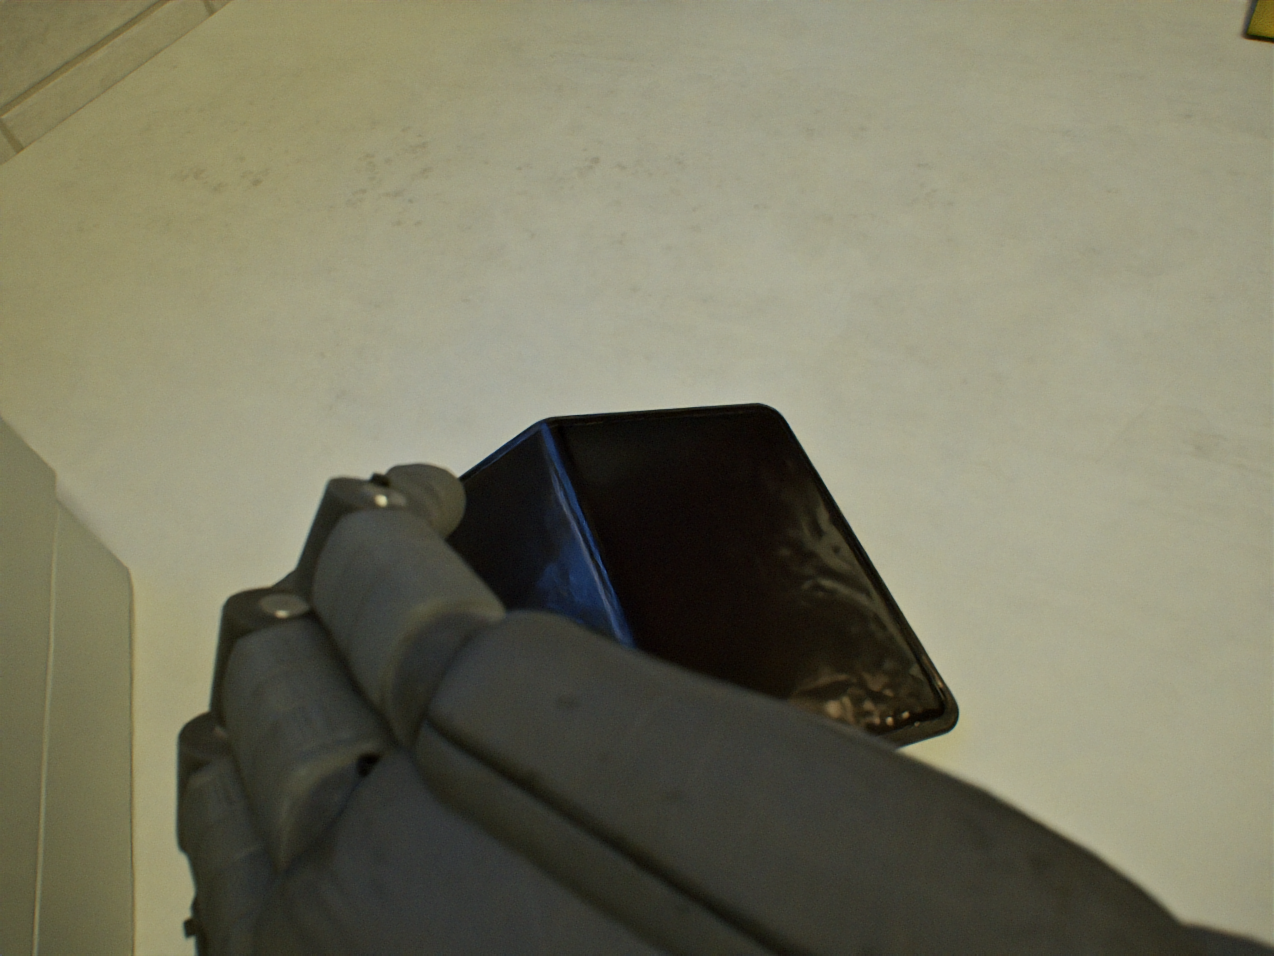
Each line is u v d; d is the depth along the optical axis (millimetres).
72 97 426
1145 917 71
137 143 410
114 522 296
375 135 395
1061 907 70
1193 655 236
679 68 399
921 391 291
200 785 132
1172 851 212
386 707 98
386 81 417
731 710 83
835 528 261
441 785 86
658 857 76
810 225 337
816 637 234
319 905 88
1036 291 308
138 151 407
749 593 238
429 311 333
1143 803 218
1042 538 258
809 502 265
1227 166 331
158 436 314
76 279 364
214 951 113
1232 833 213
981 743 229
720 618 230
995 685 237
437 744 86
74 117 427
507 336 322
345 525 114
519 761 82
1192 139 340
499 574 246
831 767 78
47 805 205
